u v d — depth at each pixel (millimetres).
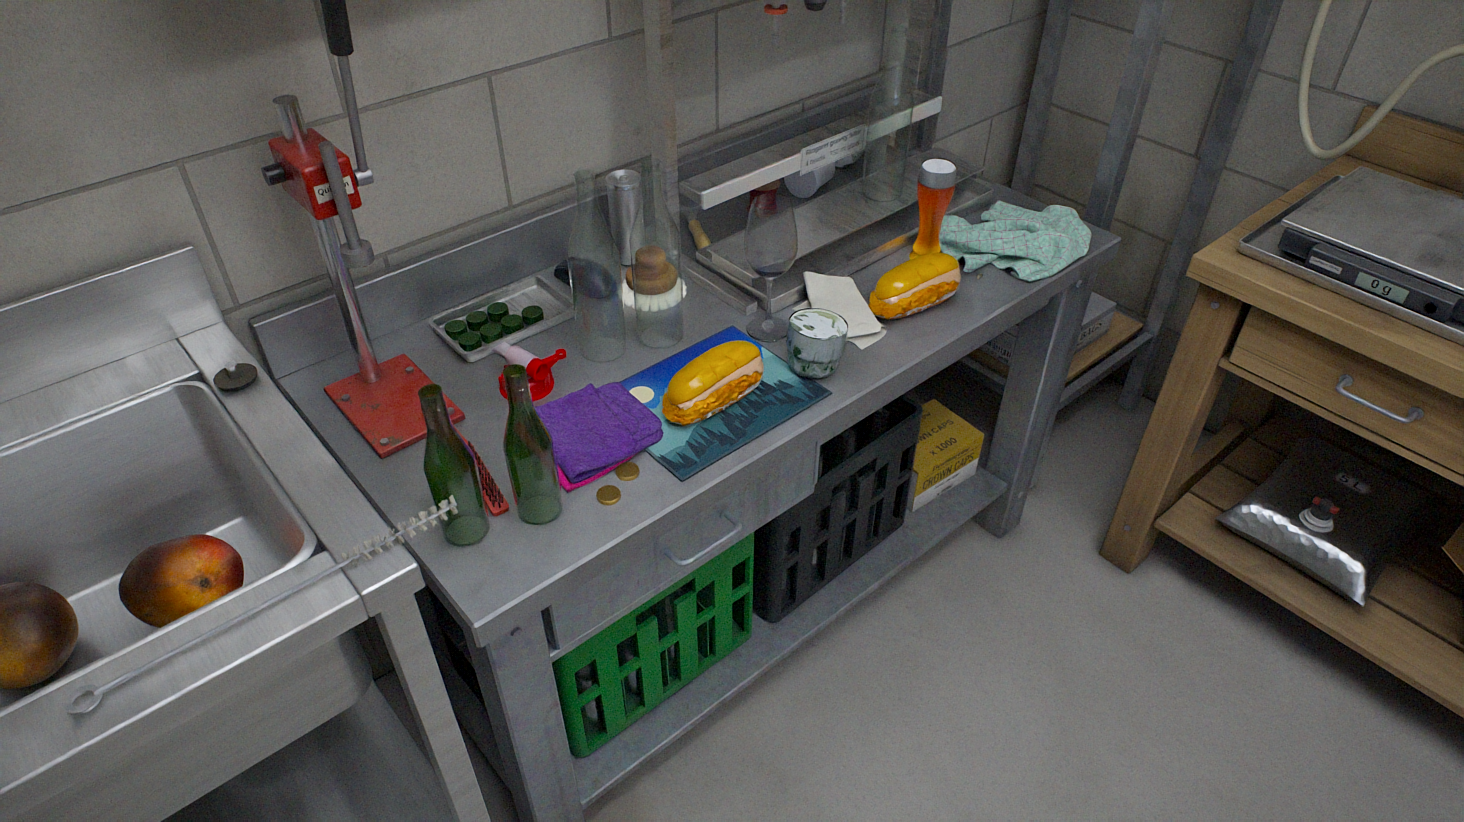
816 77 1931
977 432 2078
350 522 1065
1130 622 2065
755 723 1882
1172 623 2063
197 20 1170
